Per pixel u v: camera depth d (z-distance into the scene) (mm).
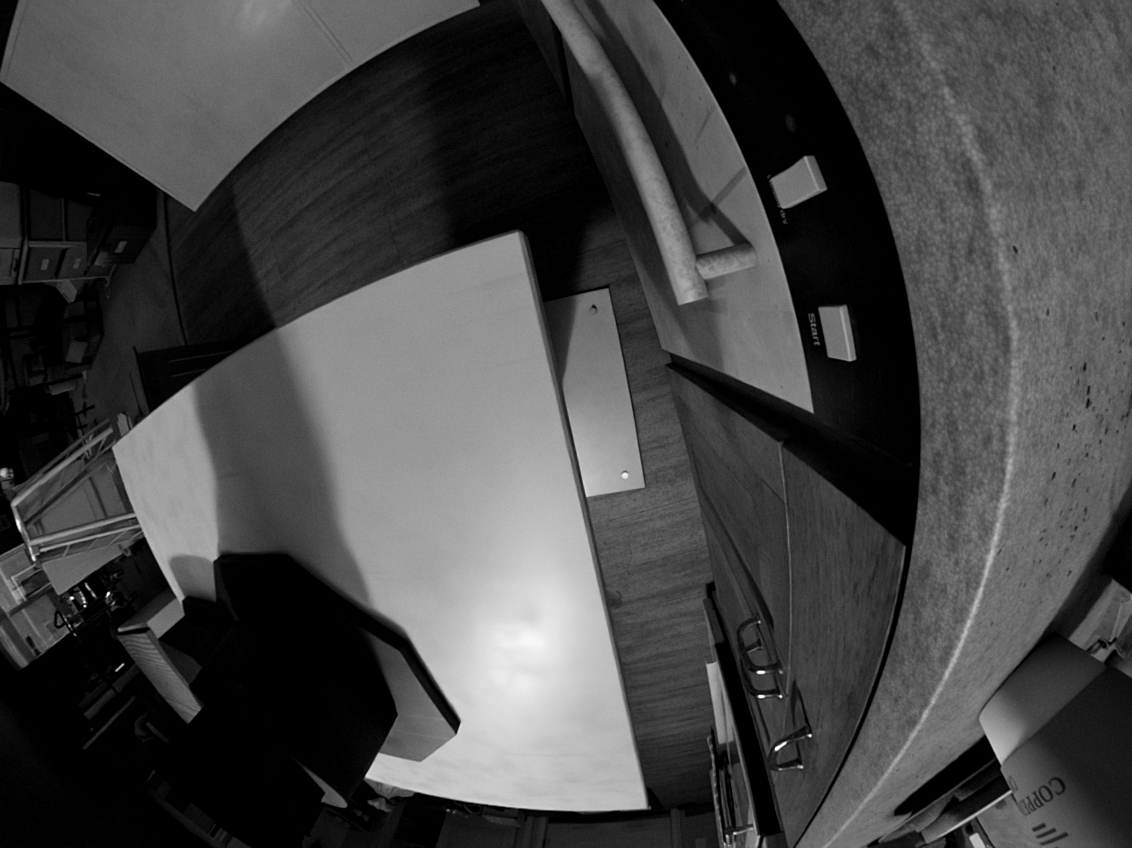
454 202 847
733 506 499
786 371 223
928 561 80
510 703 187
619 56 237
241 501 167
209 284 981
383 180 837
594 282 881
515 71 705
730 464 463
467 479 143
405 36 539
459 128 776
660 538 1075
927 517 80
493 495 144
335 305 127
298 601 172
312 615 174
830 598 209
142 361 505
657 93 217
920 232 54
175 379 604
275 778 116
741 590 568
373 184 842
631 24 173
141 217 806
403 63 701
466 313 124
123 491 775
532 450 136
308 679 153
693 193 261
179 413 156
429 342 128
